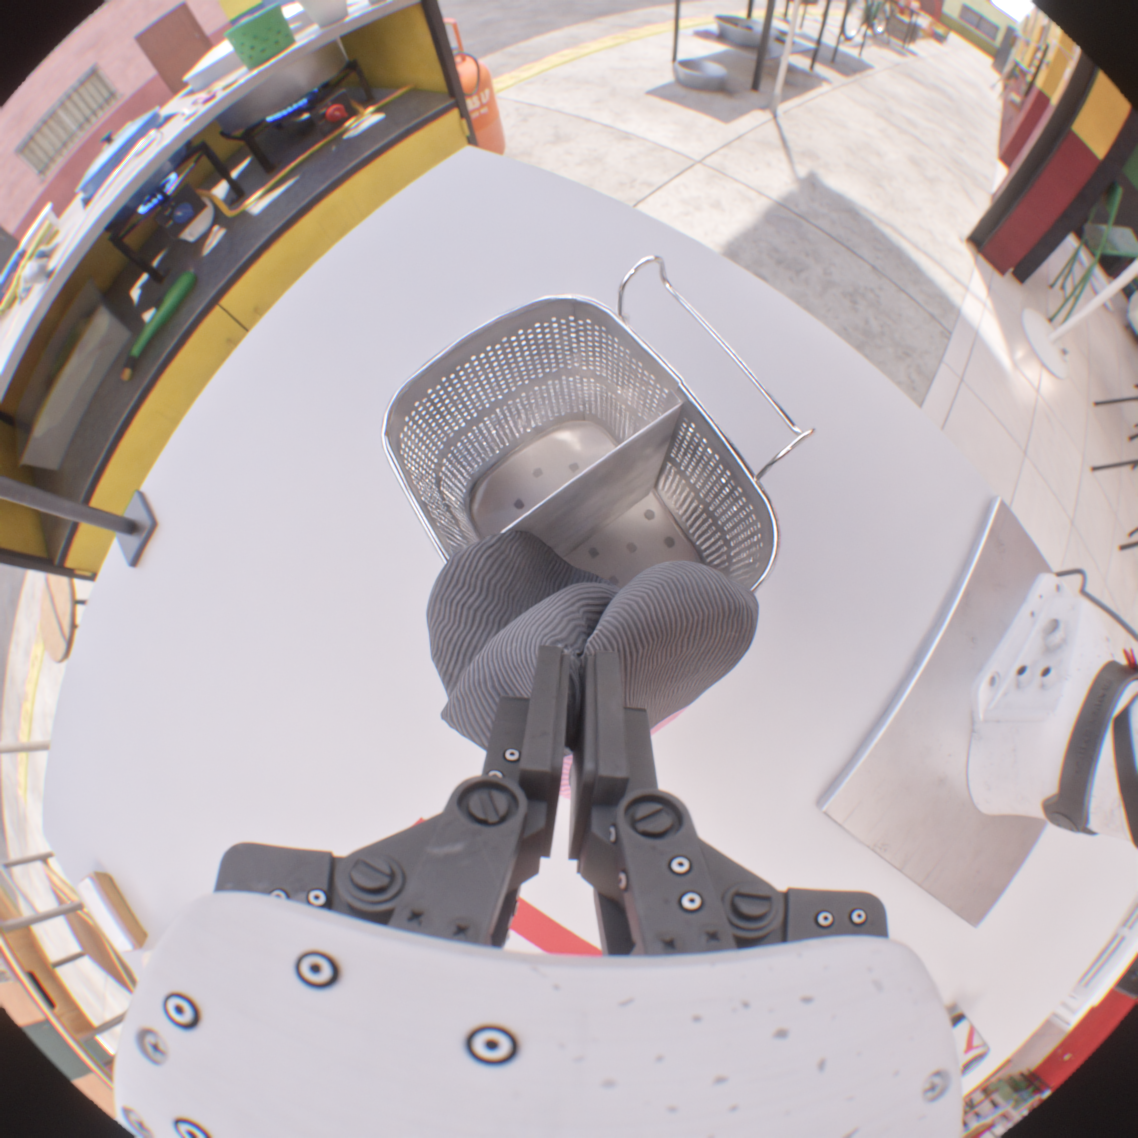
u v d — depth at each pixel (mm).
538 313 208
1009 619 283
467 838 60
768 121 1297
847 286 1139
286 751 324
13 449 562
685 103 1326
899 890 269
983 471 1029
